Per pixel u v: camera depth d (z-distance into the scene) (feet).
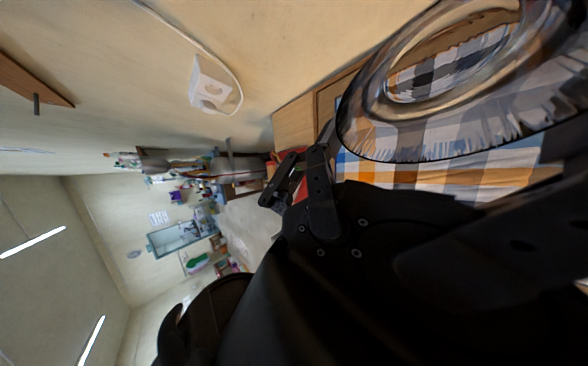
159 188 11.895
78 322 6.535
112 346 8.097
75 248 7.679
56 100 0.918
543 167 0.465
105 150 2.630
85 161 3.713
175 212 12.976
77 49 0.620
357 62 0.811
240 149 3.911
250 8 0.519
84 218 8.930
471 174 0.579
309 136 1.188
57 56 0.645
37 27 0.522
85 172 7.237
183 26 0.562
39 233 6.054
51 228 6.667
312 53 0.753
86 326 6.873
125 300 10.714
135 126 1.572
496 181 0.538
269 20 0.567
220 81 0.798
